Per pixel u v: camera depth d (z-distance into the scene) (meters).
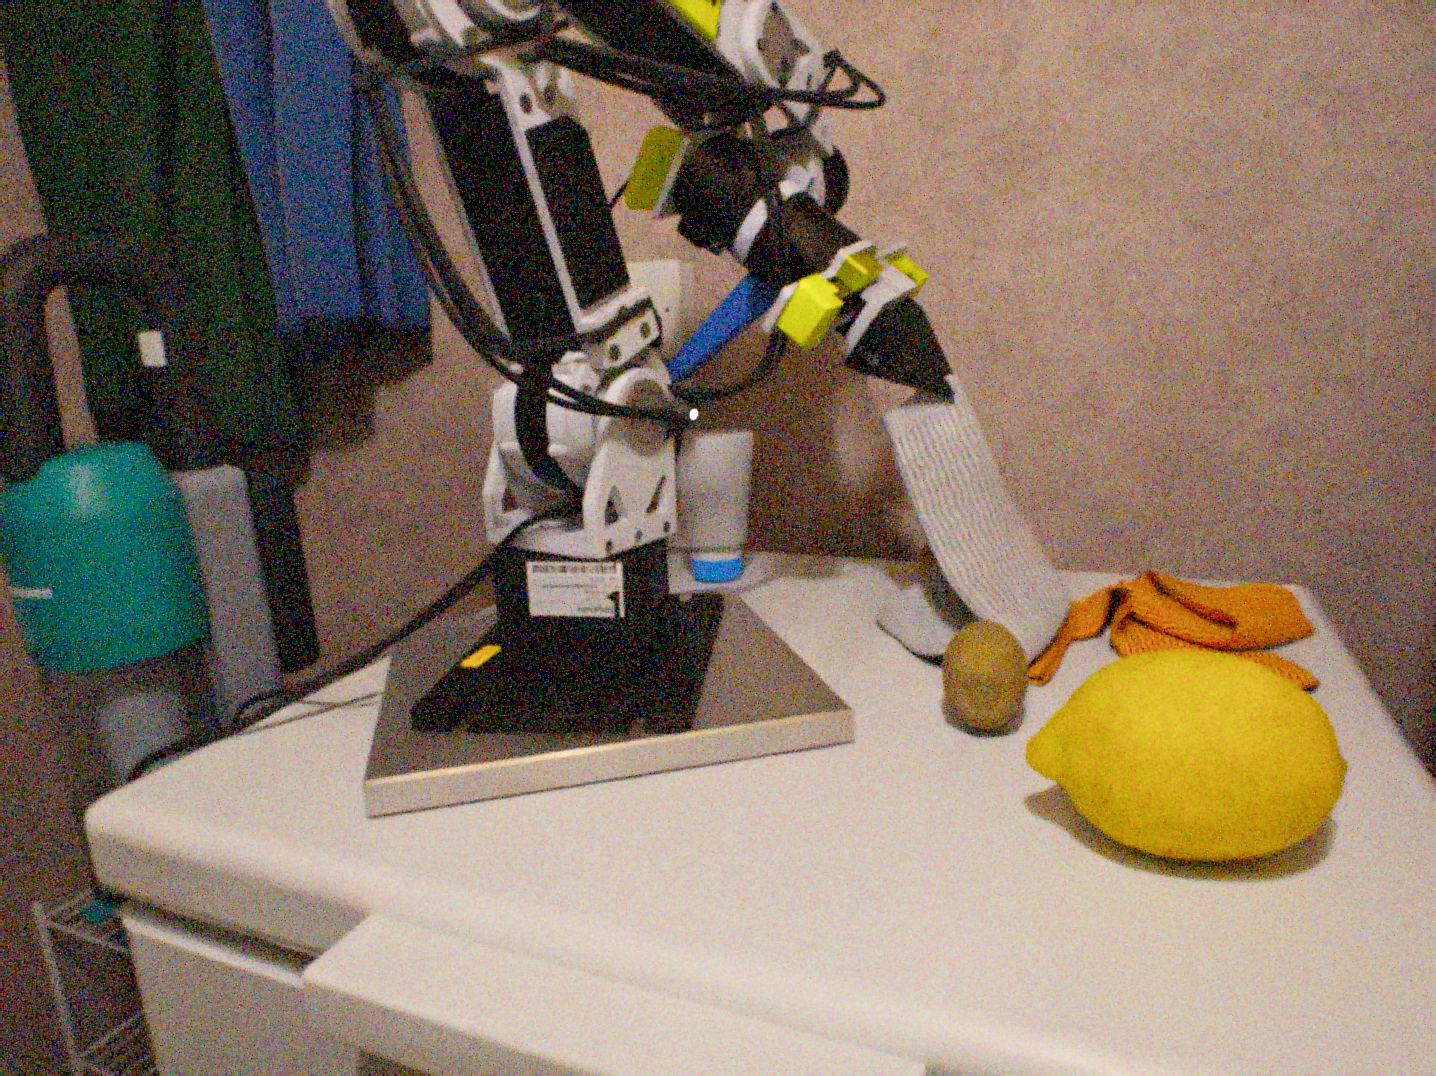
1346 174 0.655
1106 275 0.730
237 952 0.391
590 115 0.869
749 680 0.462
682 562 0.756
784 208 0.534
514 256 0.429
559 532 0.463
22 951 1.003
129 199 0.883
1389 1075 0.233
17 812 0.992
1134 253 0.719
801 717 0.418
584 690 0.435
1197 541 0.748
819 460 0.858
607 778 0.401
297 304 0.887
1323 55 0.644
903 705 0.467
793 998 0.276
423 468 1.043
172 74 0.890
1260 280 0.690
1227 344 0.708
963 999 0.267
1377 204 0.651
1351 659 0.502
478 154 0.408
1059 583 0.534
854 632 0.575
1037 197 0.736
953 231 0.767
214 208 0.942
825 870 0.332
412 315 0.931
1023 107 0.726
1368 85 0.638
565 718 0.410
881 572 0.702
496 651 0.491
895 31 0.749
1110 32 0.691
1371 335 0.671
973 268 0.768
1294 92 0.655
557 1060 0.269
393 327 0.909
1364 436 0.687
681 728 0.406
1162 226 0.707
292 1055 0.385
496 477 0.475
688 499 0.675
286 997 0.378
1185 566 0.756
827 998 0.274
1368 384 0.678
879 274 0.540
